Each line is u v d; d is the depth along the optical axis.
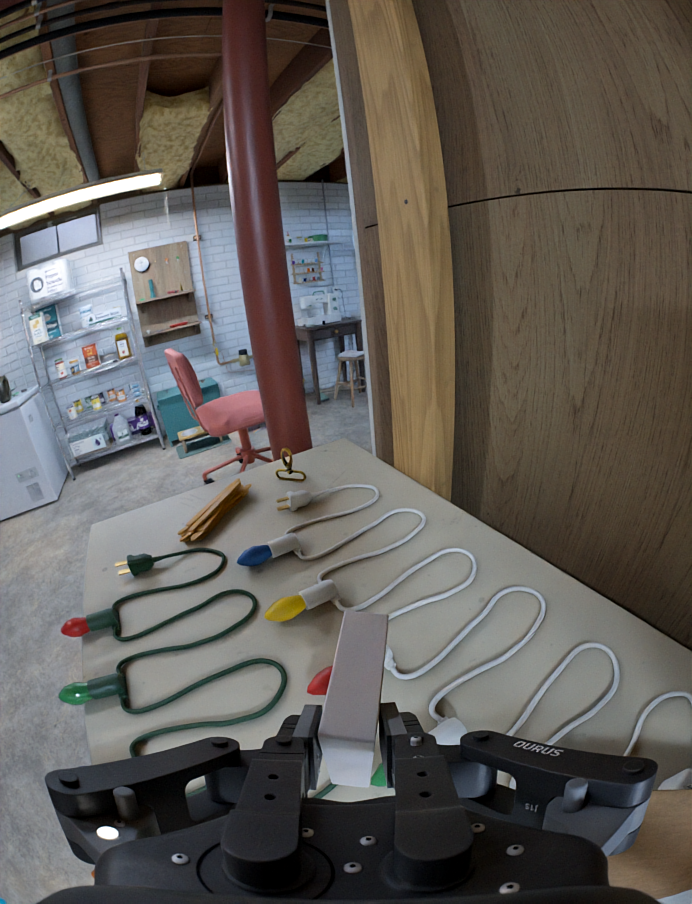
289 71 1.176
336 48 0.358
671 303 0.199
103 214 2.110
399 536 0.386
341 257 3.421
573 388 0.316
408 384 0.449
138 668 0.238
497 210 0.312
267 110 0.436
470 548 0.354
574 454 0.337
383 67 0.257
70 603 1.248
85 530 1.786
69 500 2.127
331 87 1.242
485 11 0.159
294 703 0.218
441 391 0.417
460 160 0.317
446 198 0.327
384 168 0.339
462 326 0.422
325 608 0.304
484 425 0.444
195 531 0.417
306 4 0.527
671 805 0.057
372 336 0.601
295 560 0.366
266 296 0.576
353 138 0.443
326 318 3.244
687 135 0.109
